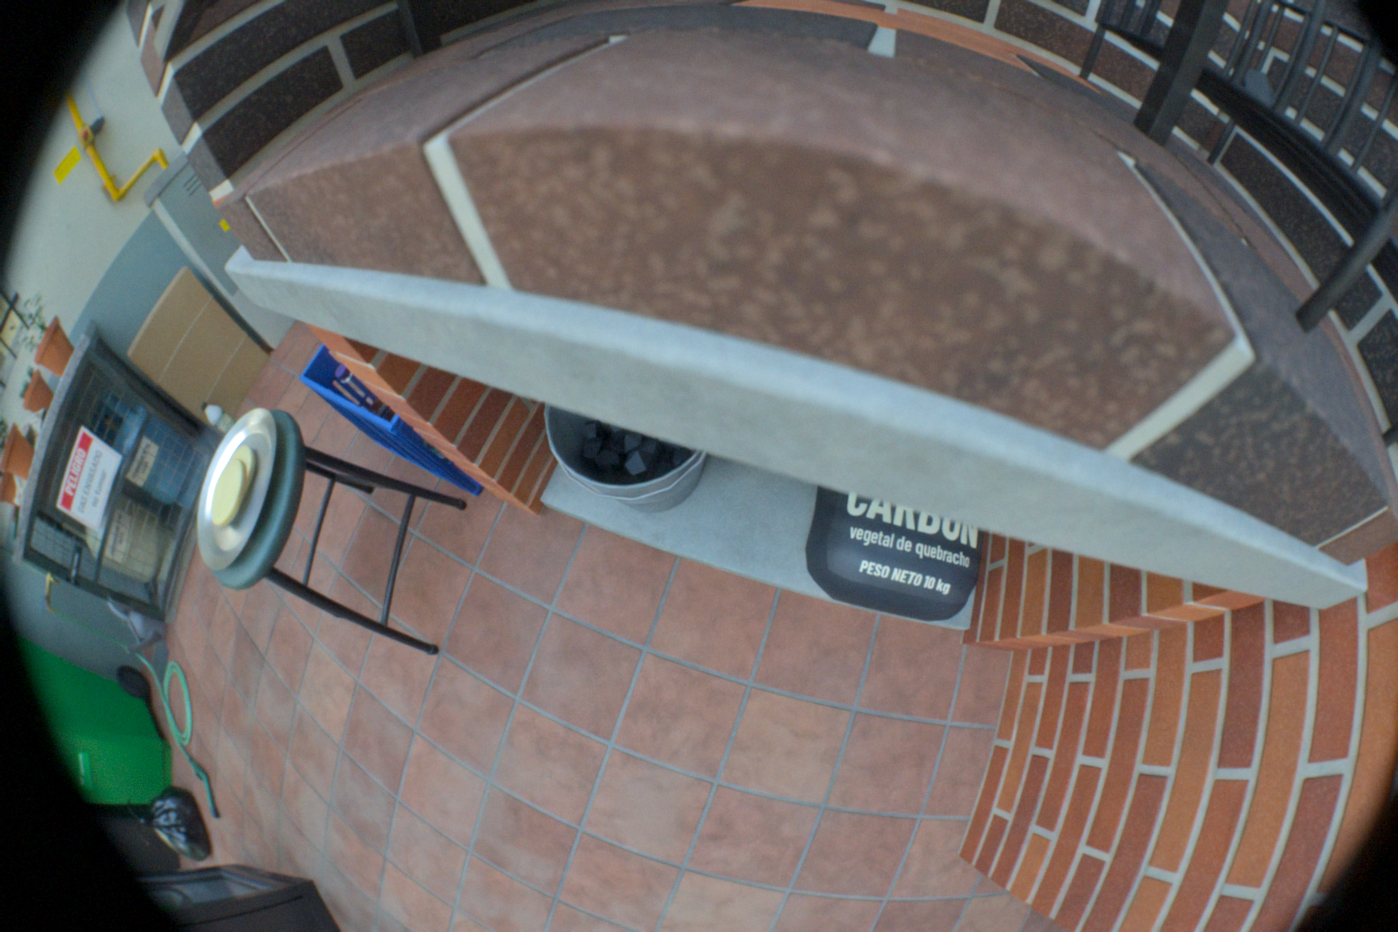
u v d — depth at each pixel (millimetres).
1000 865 372
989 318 88
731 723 657
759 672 705
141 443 430
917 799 567
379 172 94
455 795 527
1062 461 110
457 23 258
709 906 458
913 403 118
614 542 819
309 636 634
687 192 85
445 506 836
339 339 319
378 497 834
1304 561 80
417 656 666
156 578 468
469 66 136
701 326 125
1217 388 69
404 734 574
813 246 89
